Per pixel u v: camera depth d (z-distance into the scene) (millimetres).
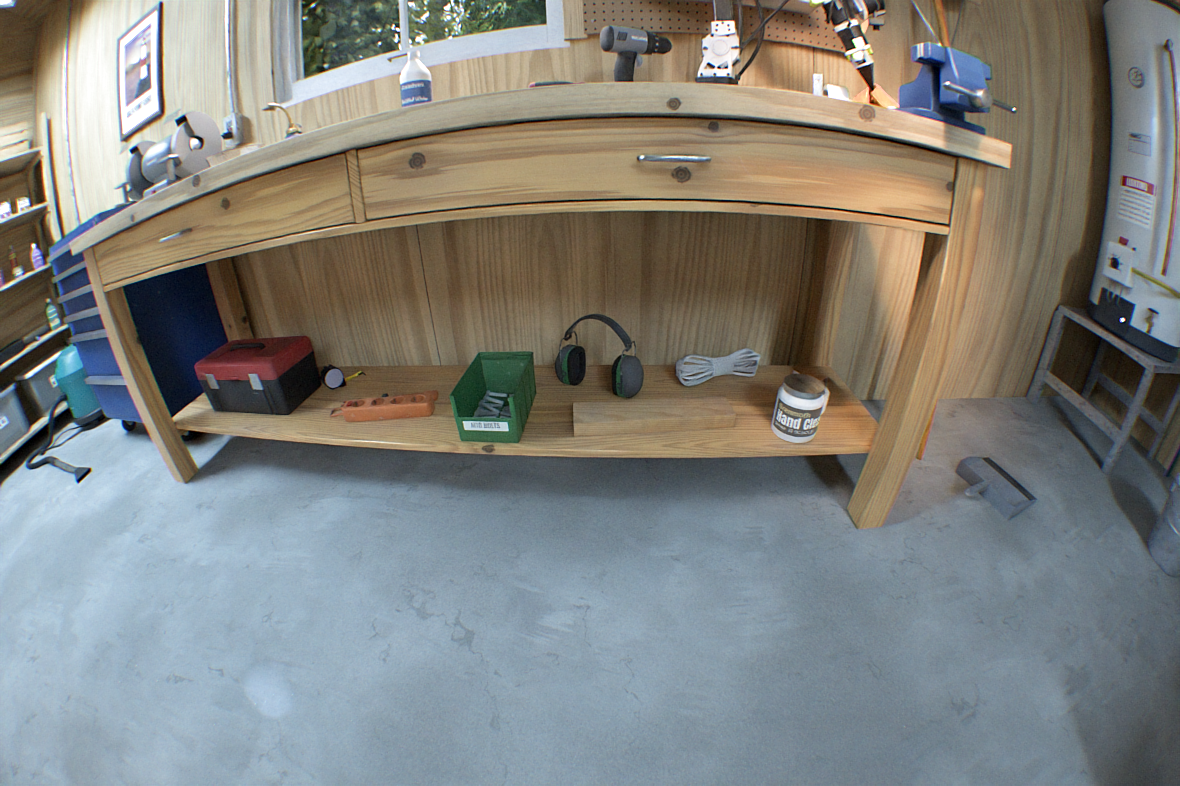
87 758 260
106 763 282
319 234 681
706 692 623
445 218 658
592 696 636
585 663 695
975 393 1358
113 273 746
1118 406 1034
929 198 552
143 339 1086
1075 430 1066
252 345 1119
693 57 978
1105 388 1128
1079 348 1176
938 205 554
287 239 689
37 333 1289
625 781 495
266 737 494
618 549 939
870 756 449
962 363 1307
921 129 476
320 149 577
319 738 520
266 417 1115
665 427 987
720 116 539
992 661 511
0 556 562
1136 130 483
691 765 508
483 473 1195
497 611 801
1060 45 625
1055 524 740
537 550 946
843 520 942
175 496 1051
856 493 929
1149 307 634
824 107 492
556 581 868
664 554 917
